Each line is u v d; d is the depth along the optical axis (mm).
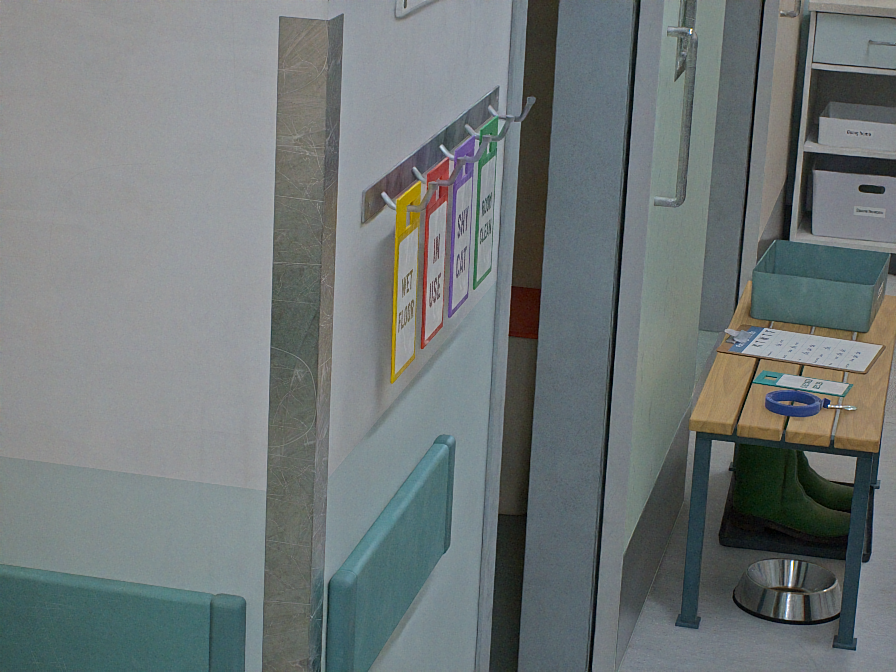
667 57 3905
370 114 2164
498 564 4718
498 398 2956
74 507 2171
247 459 2115
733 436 4331
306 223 2035
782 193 7146
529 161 5156
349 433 2222
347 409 2204
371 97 2160
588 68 3839
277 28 1994
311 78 1997
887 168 7420
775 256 5239
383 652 2482
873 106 7366
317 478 2113
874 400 4451
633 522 4179
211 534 2145
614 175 3880
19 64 2059
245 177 2039
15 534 2194
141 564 2171
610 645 4120
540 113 5120
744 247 6392
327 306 2079
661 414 4440
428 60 2377
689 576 4429
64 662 2195
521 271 5232
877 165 7425
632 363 3964
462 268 2499
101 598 2166
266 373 2087
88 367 2127
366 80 2134
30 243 2106
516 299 5099
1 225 2107
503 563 4724
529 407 4908
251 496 2124
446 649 2835
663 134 3971
